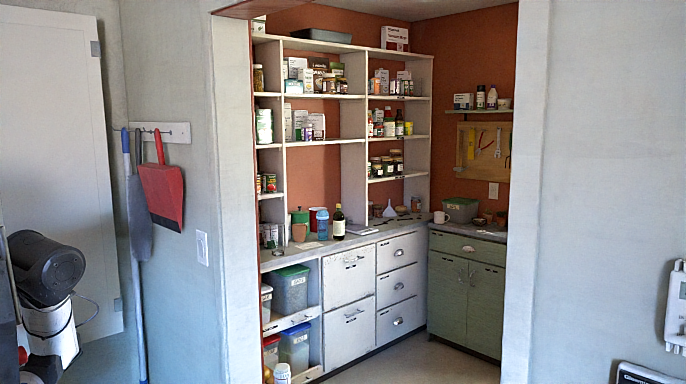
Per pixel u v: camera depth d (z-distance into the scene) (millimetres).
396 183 3710
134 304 2048
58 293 924
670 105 569
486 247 2977
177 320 1798
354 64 3062
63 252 911
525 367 736
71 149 1681
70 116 1667
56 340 990
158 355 1998
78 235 1727
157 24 1623
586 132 642
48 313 963
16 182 1579
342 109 3194
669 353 599
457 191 3483
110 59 1874
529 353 731
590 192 647
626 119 605
